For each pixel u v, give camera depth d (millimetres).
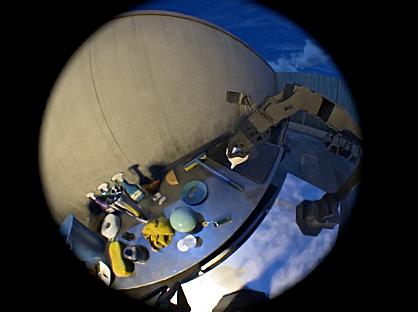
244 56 782
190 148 817
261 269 109
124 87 340
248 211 326
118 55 202
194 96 654
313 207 158
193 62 514
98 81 210
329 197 98
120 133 430
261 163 542
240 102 156
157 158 654
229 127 1063
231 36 520
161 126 592
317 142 1348
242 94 144
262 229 252
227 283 98
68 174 192
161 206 440
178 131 689
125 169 514
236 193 426
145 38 225
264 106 119
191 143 805
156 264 167
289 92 81
